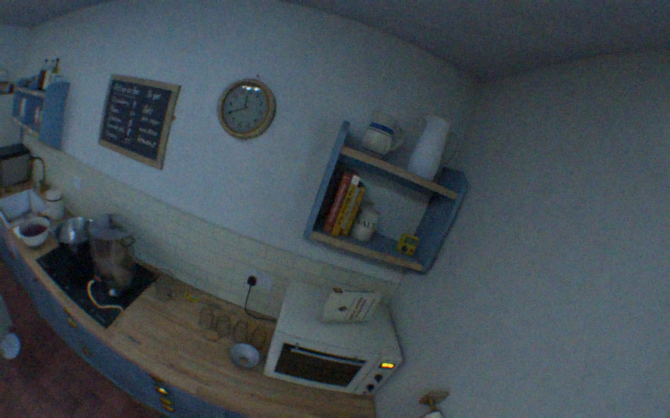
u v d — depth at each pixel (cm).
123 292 82.5
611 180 27.8
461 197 85.0
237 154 99.3
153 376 64.4
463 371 54.0
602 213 29.5
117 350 57.8
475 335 56.9
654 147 15.5
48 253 62.8
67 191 96.5
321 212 108.3
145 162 95.5
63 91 71.5
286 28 83.8
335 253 114.4
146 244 109.6
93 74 77.5
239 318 112.6
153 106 88.4
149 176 99.6
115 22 69.1
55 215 83.1
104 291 74.9
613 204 26.7
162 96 87.5
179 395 70.6
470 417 41.5
